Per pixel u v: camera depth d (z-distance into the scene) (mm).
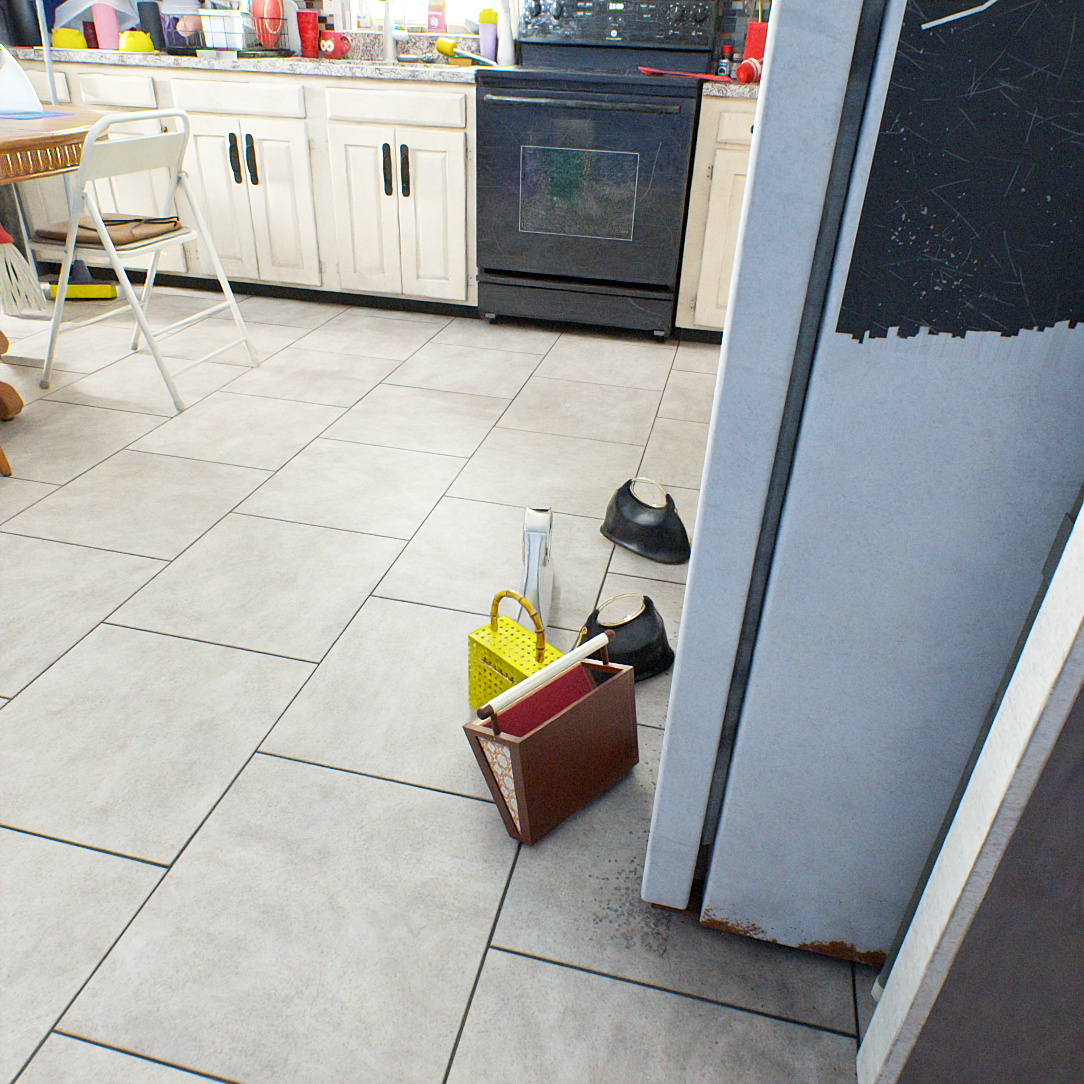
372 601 1747
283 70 3103
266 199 3370
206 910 1127
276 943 1090
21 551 1862
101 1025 994
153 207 3495
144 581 1780
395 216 3276
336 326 3336
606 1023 1017
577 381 2905
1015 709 672
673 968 1080
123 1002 1018
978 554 767
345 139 3177
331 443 2401
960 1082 856
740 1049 997
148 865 1184
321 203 3340
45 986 1032
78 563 1829
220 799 1291
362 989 1042
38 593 1730
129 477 2180
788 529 799
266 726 1426
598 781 1290
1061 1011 773
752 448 768
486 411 2644
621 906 1153
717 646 883
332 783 1323
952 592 791
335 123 3177
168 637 1622
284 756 1370
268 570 1832
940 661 830
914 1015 822
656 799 1014
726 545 823
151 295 3618
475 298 3383
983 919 740
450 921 1126
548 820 1224
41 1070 949
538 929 1120
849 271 676
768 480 782
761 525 826
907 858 964
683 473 2315
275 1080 949
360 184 3248
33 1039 978
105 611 1685
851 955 1065
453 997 1037
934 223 645
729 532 815
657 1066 977
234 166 3326
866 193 646
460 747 1400
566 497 2170
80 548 1881
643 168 2932
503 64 3400
